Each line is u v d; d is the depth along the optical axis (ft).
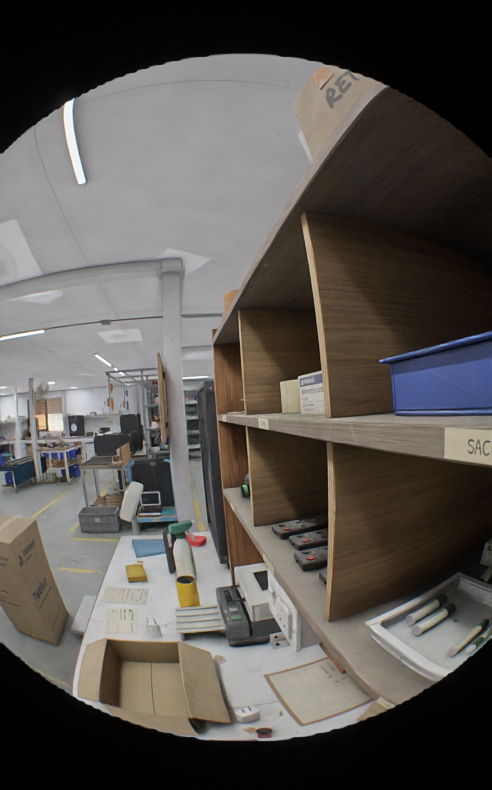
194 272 6.825
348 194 0.742
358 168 0.607
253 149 2.937
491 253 0.912
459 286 0.977
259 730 0.682
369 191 0.710
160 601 2.591
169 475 13.356
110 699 0.846
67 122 1.503
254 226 4.993
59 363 15.689
